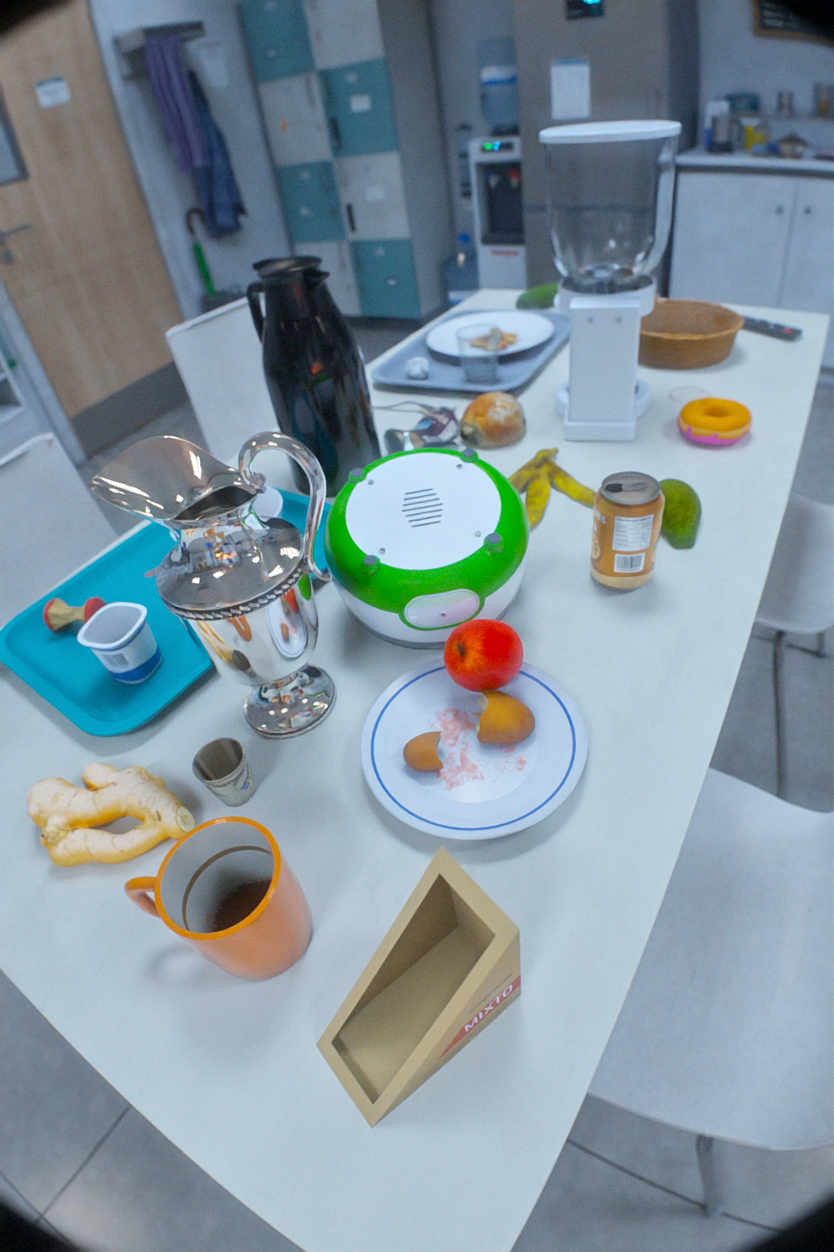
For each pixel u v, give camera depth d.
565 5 1.960
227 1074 0.371
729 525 0.711
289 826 0.502
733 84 2.343
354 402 0.804
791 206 2.119
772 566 1.123
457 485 0.592
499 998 0.356
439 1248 0.290
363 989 0.362
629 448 0.867
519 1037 0.369
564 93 2.185
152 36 2.273
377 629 0.603
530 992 0.388
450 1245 0.290
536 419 0.968
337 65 2.726
